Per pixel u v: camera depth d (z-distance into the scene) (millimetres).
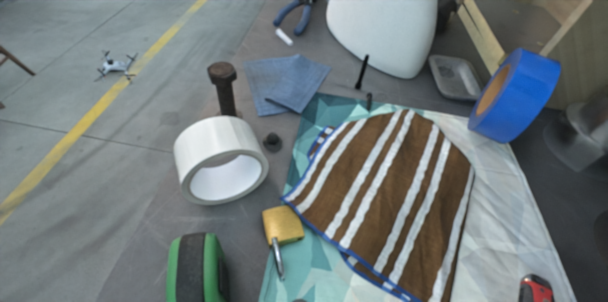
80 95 1587
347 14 528
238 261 281
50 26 2027
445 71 531
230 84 316
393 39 474
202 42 2062
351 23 527
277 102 430
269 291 265
